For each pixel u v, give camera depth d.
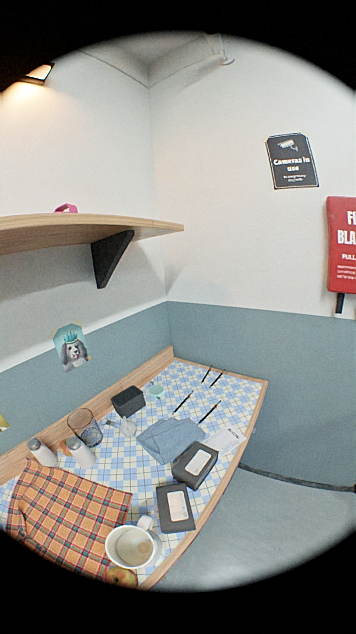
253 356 0.664
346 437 0.466
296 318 0.528
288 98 0.254
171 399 0.610
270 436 0.715
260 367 0.658
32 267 0.354
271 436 0.711
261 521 0.512
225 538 0.457
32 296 0.364
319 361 0.508
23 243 0.254
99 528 0.177
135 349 0.701
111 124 0.415
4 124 0.152
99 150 0.421
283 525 0.440
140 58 0.322
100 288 0.522
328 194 0.346
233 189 0.511
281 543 0.332
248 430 0.439
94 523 0.186
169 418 0.518
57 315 0.429
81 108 0.301
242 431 0.439
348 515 0.294
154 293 0.763
